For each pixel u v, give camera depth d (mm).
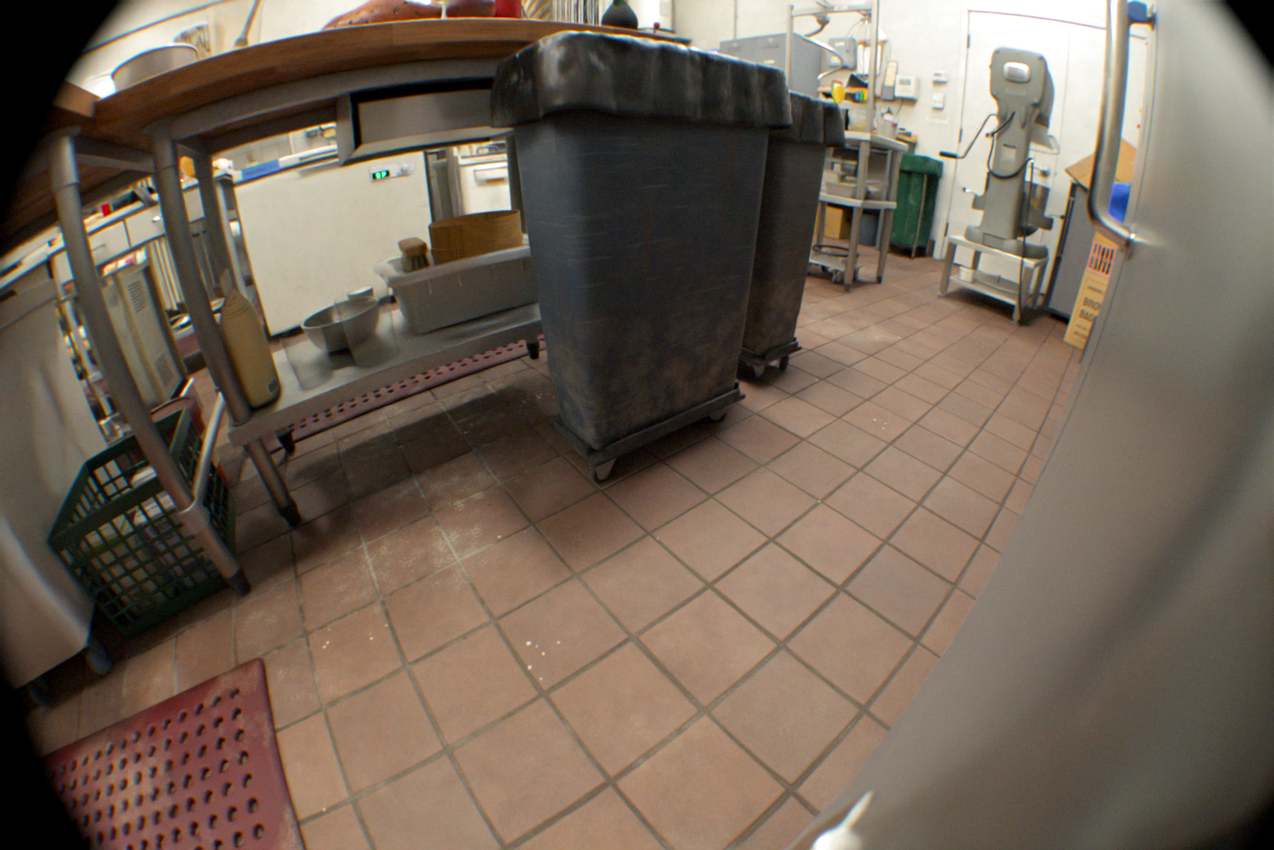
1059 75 1895
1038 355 1686
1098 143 273
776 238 1081
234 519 807
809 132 934
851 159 3349
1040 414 1247
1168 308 91
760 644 659
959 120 2639
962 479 980
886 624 677
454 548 806
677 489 956
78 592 394
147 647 495
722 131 702
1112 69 221
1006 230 1863
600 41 476
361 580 722
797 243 1142
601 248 682
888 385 1363
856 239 2040
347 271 1873
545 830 429
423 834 399
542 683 599
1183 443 51
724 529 862
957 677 196
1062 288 2066
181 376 1130
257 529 797
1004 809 66
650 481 976
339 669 572
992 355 1632
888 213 2168
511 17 590
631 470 1005
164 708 412
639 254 734
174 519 574
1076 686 52
